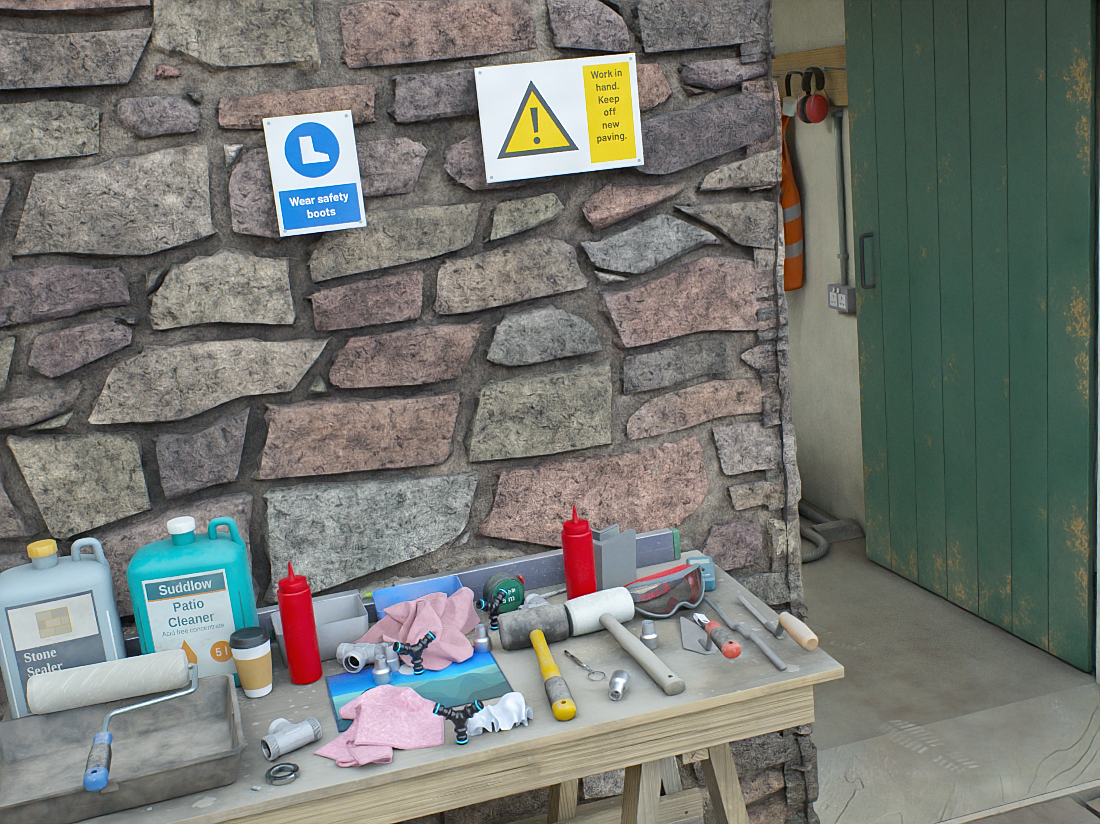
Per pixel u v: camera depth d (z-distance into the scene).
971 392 3.684
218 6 2.070
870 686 3.496
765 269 2.445
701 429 2.493
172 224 2.130
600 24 2.242
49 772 1.852
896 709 3.355
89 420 2.157
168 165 2.110
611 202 2.327
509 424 2.360
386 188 2.211
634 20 2.288
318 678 2.072
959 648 3.670
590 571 2.186
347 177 2.150
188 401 2.191
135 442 2.193
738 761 2.657
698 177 2.392
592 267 2.374
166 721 1.966
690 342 2.437
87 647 2.006
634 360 2.405
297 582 2.031
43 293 2.090
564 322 2.347
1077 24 3.045
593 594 2.150
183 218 2.134
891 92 3.796
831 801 2.956
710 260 2.409
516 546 2.443
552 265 2.320
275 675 2.111
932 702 3.372
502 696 1.950
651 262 2.370
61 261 2.112
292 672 2.062
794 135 4.702
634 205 2.334
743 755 2.656
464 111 2.216
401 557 2.369
